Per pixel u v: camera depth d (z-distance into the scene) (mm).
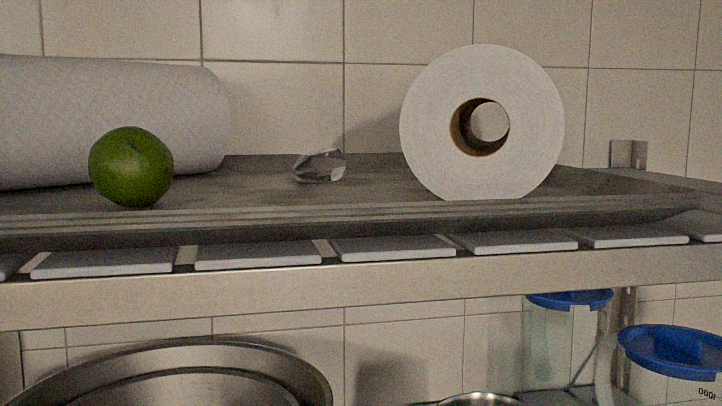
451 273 383
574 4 844
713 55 907
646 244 413
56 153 528
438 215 391
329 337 838
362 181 636
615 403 874
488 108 839
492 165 456
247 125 769
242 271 353
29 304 329
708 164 934
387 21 789
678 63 895
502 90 446
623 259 410
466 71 451
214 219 359
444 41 810
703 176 936
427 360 877
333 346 841
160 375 699
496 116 843
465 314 880
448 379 889
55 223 340
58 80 530
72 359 764
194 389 705
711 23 897
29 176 527
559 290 403
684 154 922
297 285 361
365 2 778
